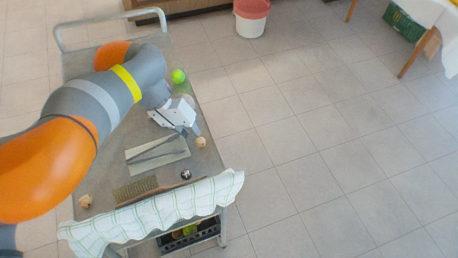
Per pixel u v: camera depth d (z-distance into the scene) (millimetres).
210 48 2586
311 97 2311
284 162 1972
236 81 2374
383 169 1973
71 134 478
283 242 1678
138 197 881
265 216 1759
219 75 2404
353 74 2476
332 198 1841
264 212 1772
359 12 2989
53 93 575
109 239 838
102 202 899
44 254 1590
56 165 433
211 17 2839
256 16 2467
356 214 1789
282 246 1665
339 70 2497
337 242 1690
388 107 2285
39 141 437
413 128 2179
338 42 2706
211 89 2314
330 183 1899
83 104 554
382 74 2491
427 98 2356
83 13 2791
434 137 2141
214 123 2129
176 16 2782
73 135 480
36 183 412
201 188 817
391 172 1963
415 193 1884
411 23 2659
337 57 2589
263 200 1815
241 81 2377
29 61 2404
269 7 2509
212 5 2765
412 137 2133
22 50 2473
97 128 555
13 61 2397
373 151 2051
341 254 1654
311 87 2371
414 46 2719
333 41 2711
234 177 850
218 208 1229
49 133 455
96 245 838
